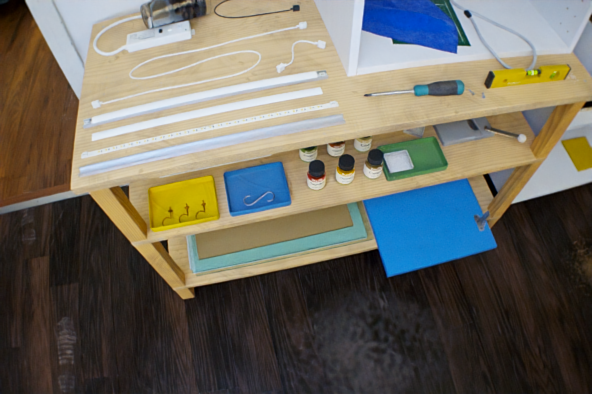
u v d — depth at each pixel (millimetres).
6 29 2334
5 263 1496
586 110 1138
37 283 1455
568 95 815
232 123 782
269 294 1433
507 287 1409
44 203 1633
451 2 942
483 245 1338
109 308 1410
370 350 1326
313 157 1074
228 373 1299
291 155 1109
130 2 978
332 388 1268
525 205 1573
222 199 1049
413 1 938
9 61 2146
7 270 1481
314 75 826
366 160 1030
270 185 1062
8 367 1281
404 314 1382
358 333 1356
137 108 798
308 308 1405
